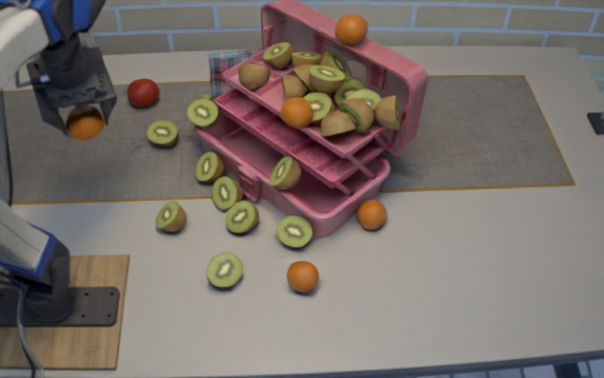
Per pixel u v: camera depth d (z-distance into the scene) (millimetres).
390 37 1496
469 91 1322
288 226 1036
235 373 898
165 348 923
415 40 1504
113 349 908
